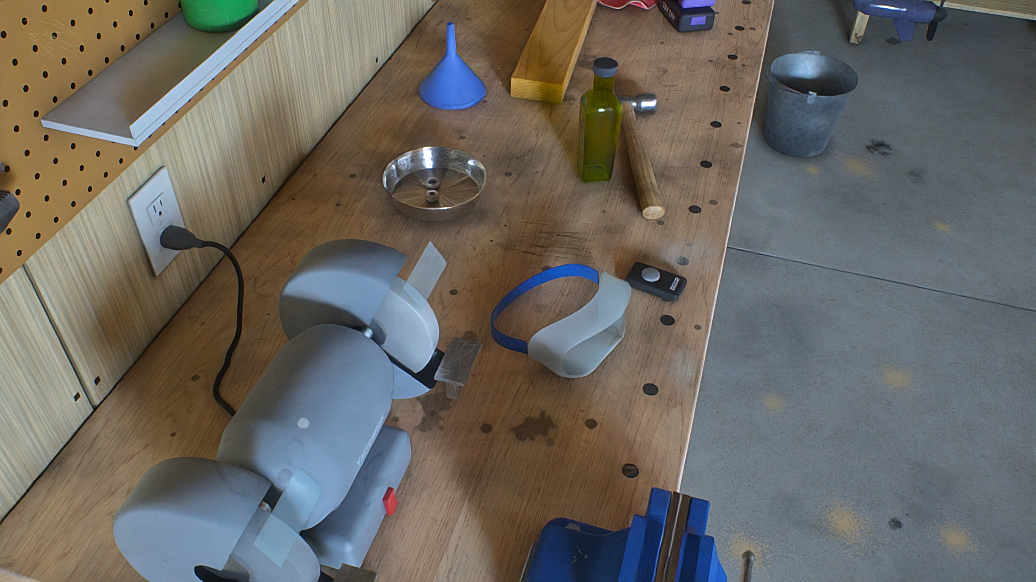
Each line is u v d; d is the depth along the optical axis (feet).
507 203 4.179
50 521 2.875
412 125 4.645
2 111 2.421
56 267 2.870
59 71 2.591
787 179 9.407
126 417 3.192
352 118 4.678
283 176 4.236
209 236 3.719
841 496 6.504
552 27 5.234
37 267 2.788
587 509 2.966
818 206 9.075
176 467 2.219
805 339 7.674
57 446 3.070
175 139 3.340
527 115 4.749
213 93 3.516
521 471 3.070
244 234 3.958
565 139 4.590
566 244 3.972
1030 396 7.269
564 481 3.045
